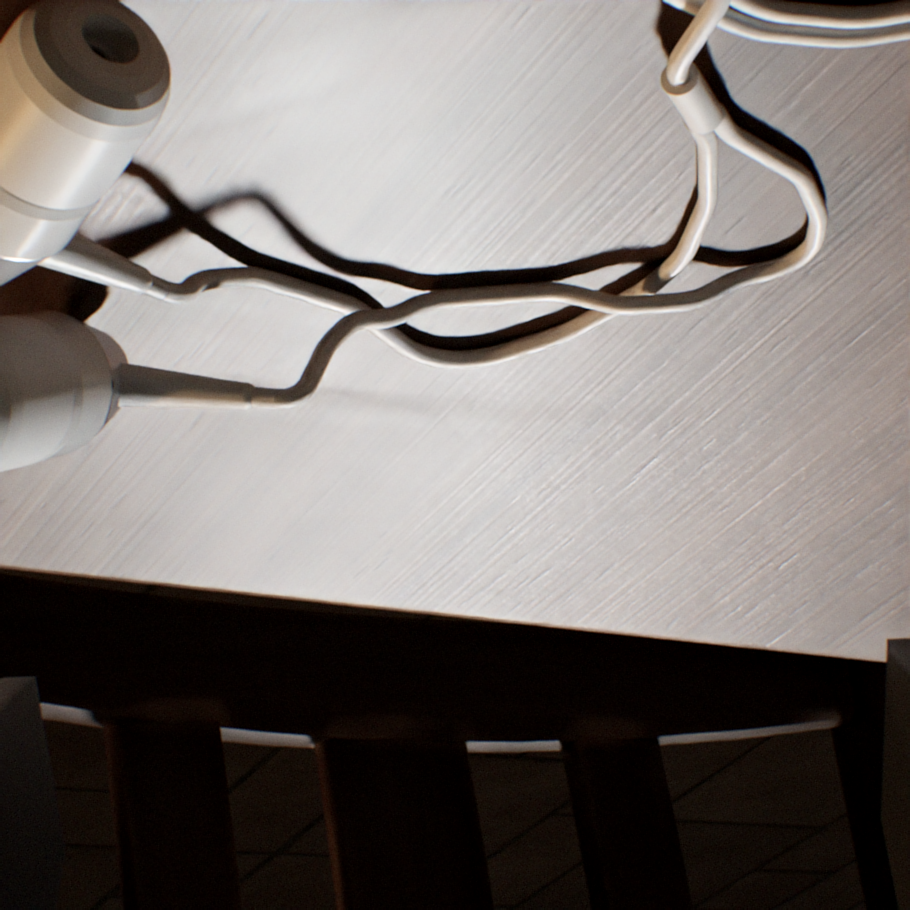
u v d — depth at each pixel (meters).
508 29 0.202
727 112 0.216
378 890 0.643
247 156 0.210
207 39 0.195
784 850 2.863
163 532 0.270
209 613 0.648
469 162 0.218
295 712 0.653
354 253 0.227
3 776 0.097
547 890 2.813
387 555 0.286
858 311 0.256
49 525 0.263
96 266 0.206
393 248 0.228
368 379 0.248
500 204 0.225
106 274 0.207
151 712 0.627
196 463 0.257
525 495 0.279
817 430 0.279
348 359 0.244
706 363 0.259
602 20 0.203
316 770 2.330
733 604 0.319
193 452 0.255
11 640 0.603
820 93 0.219
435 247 0.229
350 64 0.202
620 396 0.262
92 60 0.179
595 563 0.299
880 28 0.209
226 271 0.221
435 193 0.221
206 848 0.617
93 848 2.404
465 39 0.202
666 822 0.699
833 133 0.225
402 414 0.256
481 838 0.669
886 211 0.239
